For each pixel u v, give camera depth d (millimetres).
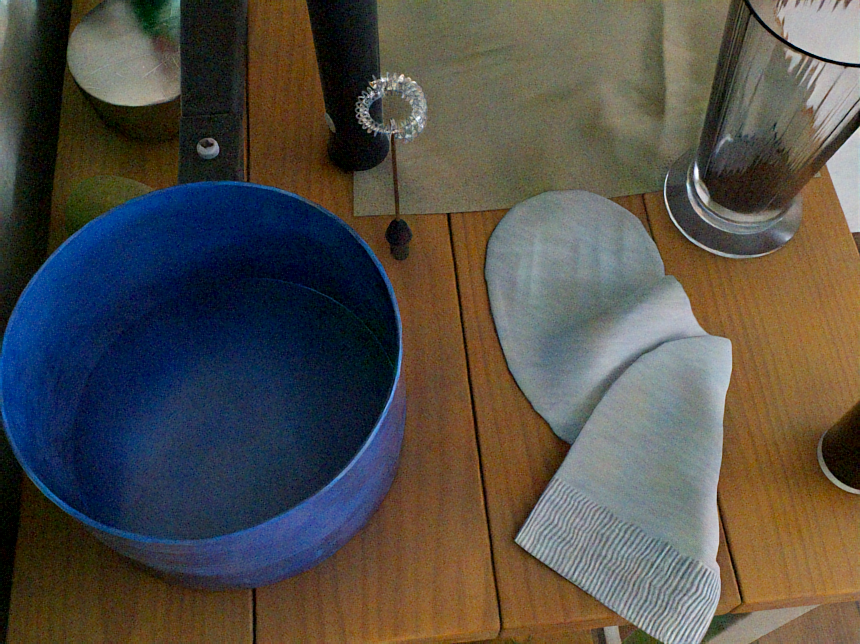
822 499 409
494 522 404
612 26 536
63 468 395
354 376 431
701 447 406
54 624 384
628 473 409
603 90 514
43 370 387
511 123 503
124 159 492
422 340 444
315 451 415
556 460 417
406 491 410
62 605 388
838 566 396
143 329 442
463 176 487
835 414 428
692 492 397
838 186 1223
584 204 476
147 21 491
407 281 459
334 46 407
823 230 474
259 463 412
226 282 454
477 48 528
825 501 409
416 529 403
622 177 487
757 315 451
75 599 389
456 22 537
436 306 453
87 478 409
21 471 465
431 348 442
